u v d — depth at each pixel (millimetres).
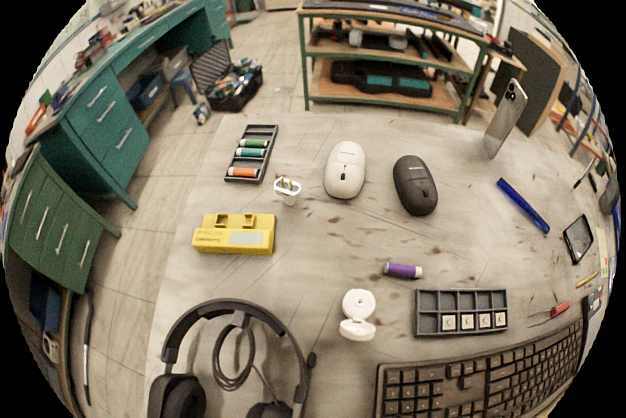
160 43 1905
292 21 2830
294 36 2486
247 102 1806
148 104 1641
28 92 490
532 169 395
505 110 338
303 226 356
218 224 337
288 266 328
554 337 213
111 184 1120
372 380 251
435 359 250
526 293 278
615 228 272
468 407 196
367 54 1274
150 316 1042
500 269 303
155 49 1969
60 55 731
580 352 170
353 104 1725
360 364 262
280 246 342
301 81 1916
